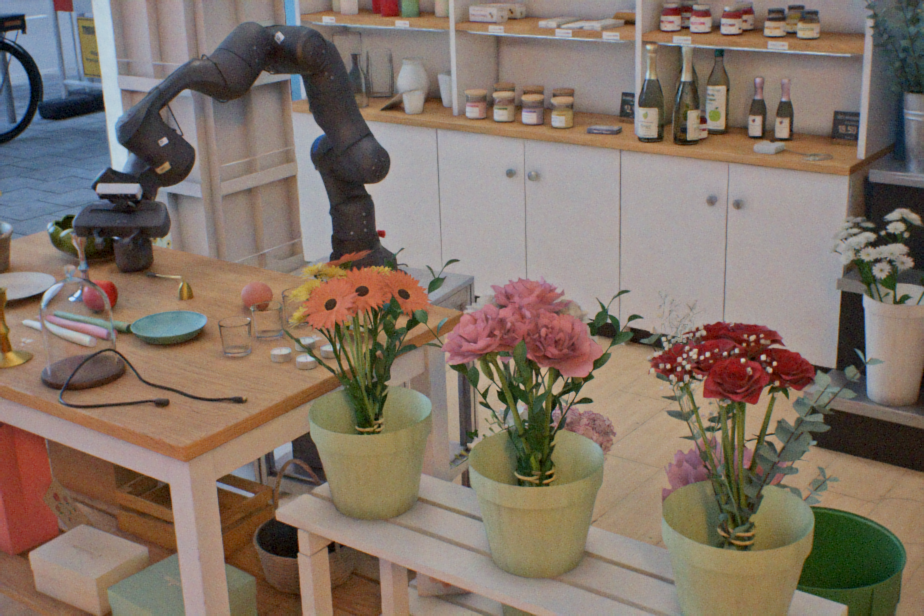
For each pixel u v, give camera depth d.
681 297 4.323
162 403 2.182
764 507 1.831
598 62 4.689
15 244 3.179
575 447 2.010
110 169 2.717
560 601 1.865
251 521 2.857
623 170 4.318
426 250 4.947
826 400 1.572
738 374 1.607
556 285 4.622
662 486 3.523
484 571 1.951
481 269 4.810
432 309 2.614
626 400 4.086
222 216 3.218
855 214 3.950
